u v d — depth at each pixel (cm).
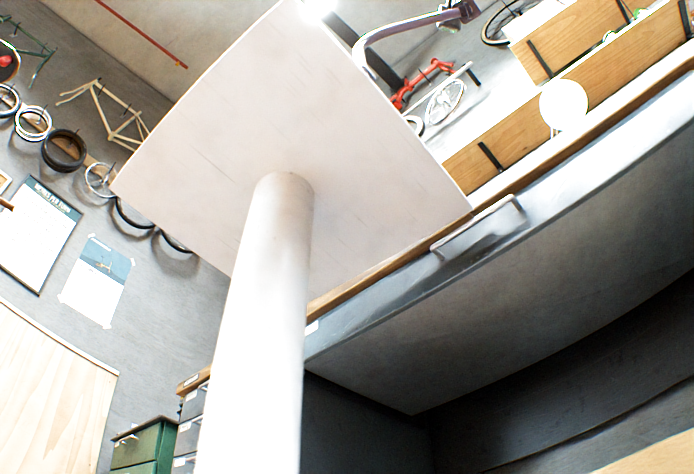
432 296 80.1
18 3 262.0
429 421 131.9
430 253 83.7
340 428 100.9
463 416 123.6
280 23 52.5
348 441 100.1
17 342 161.4
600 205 64.5
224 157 67.5
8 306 165.6
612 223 67.4
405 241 81.1
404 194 73.3
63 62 280.4
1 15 231.7
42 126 236.7
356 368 98.8
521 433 105.6
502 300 81.6
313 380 101.7
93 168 263.4
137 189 71.3
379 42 347.8
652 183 60.8
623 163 58.8
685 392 79.2
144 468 126.0
